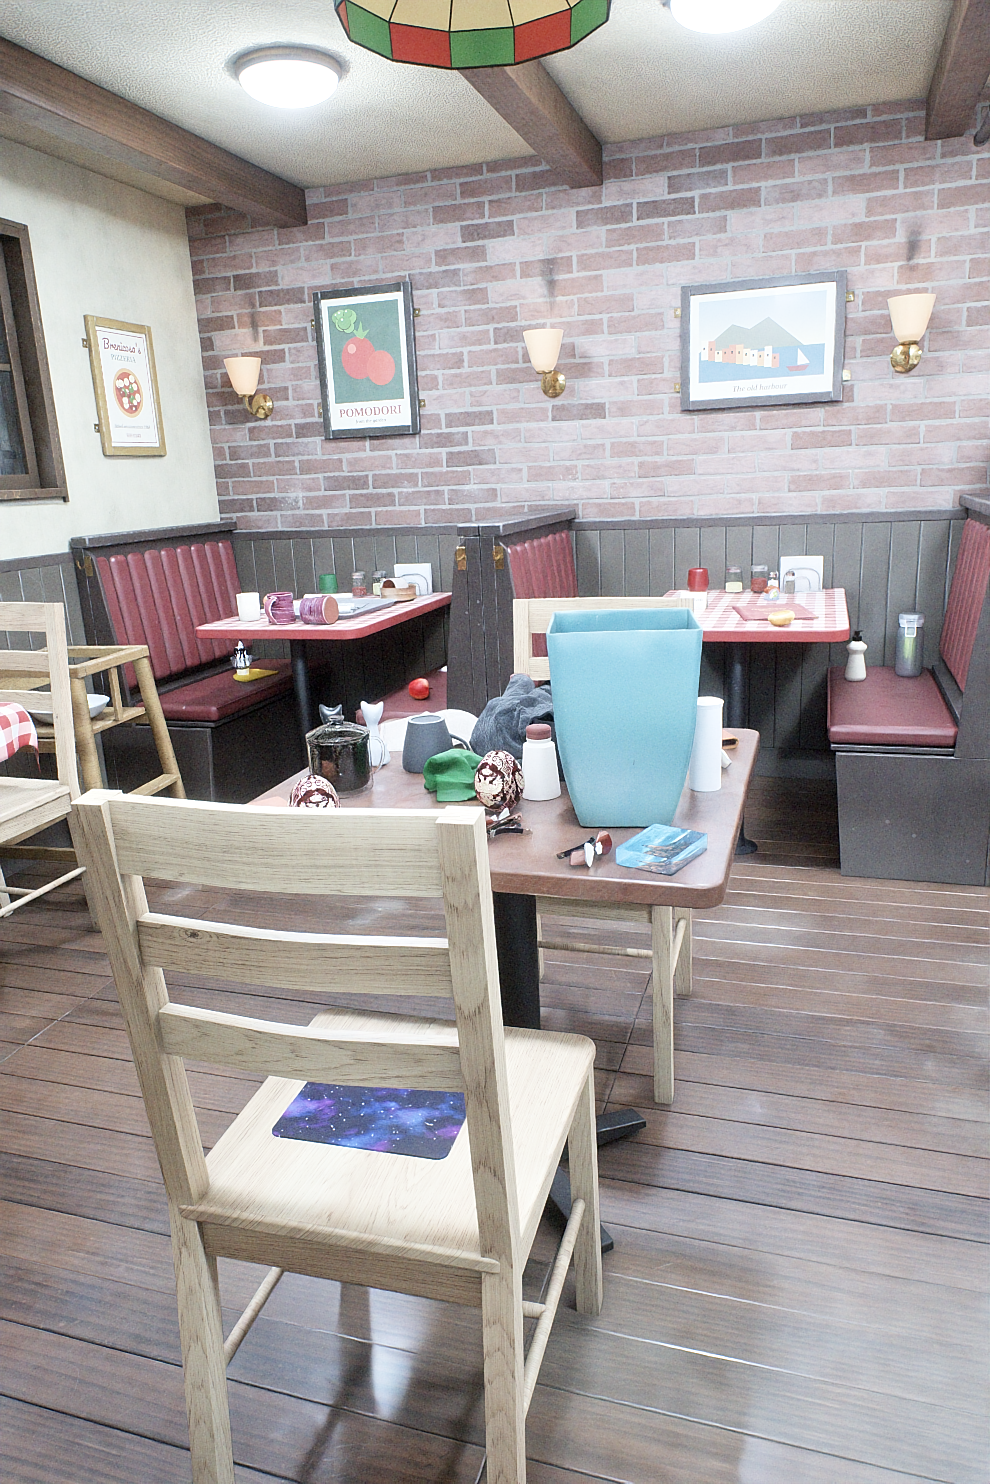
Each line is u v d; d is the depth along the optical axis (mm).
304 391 4212
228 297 4206
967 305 3410
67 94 2751
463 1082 958
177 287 4141
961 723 2833
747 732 1844
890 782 2935
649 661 1287
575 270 3763
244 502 4434
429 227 3885
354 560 4344
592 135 3478
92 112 2845
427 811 884
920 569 3665
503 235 3808
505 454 4023
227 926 987
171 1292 1597
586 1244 1481
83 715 2996
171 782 3383
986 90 3238
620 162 3619
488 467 4061
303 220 3993
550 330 3659
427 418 4081
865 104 3333
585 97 3147
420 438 4113
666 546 3922
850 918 2769
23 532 3394
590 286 3760
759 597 3626
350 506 4284
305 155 3576
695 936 2708
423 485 4161
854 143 3385
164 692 3924
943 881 2963
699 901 1194
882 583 3717
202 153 3343
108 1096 2122
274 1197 1135
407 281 3935
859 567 3727
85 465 3666
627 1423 1342
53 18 2451
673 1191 1764
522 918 1667
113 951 1019
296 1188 1147
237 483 4420
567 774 1355
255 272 4143
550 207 3729
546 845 1339
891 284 3460
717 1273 1582
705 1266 1597
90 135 2889
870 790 2959
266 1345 1490
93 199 3655
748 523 3804
